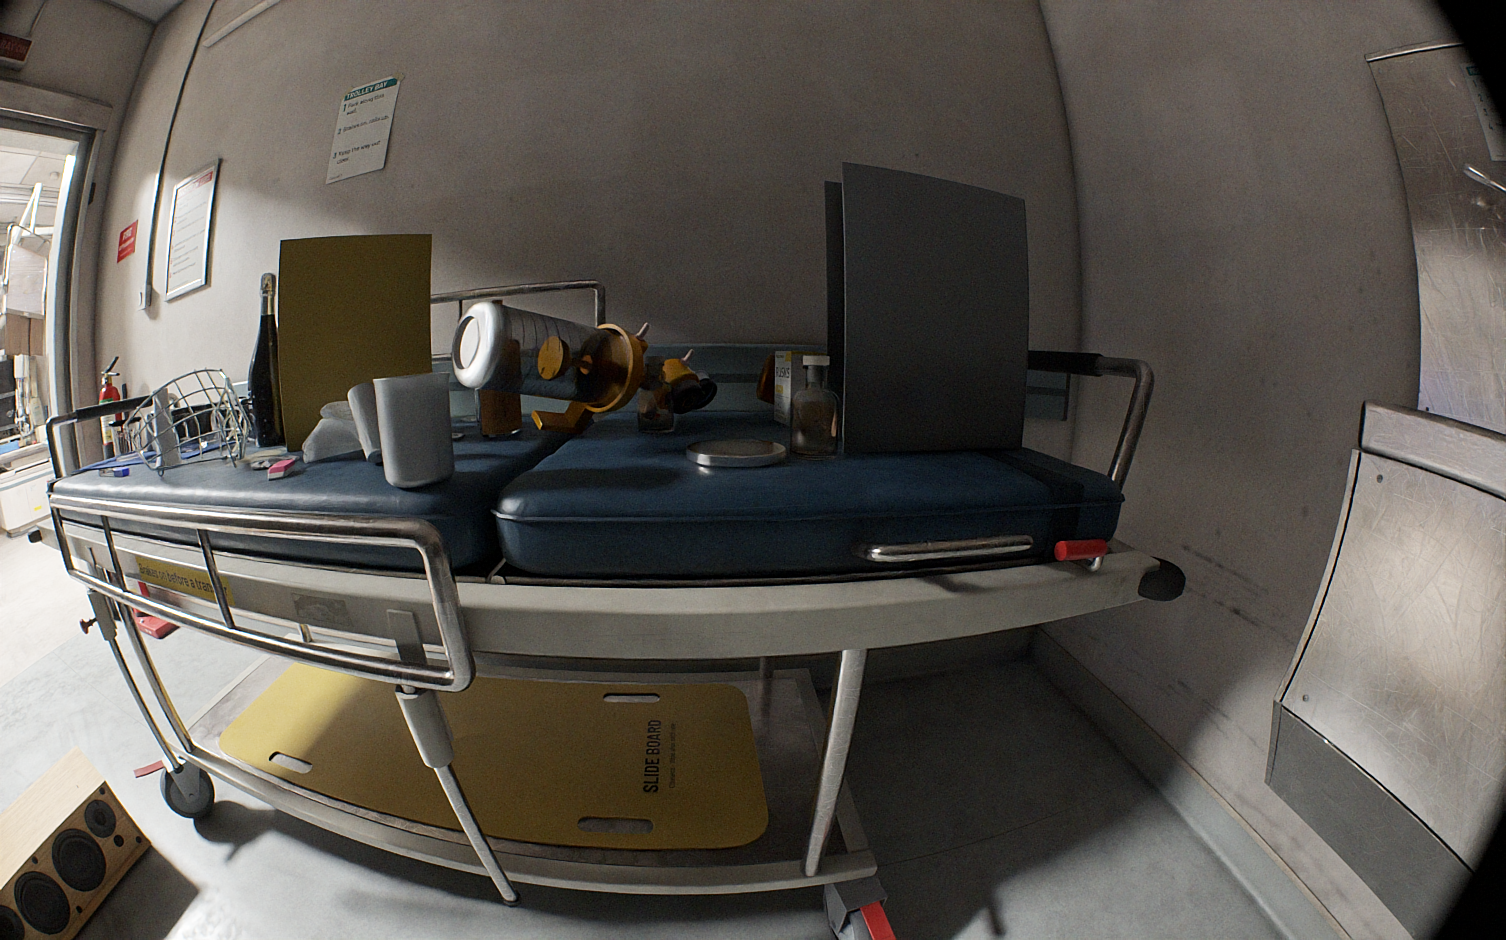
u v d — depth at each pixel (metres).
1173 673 0.712
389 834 0.500
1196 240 0.624
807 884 0.520
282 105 0.773
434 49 0.805
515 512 0.360
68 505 0.252
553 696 0.909
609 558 0.370
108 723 0.482
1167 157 0.631
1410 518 0.091
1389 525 0.112
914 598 0.355
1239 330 0.560
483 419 0.608
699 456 0.453
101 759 0.367
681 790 0.686
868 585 0.380
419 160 0.886
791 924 0.571
